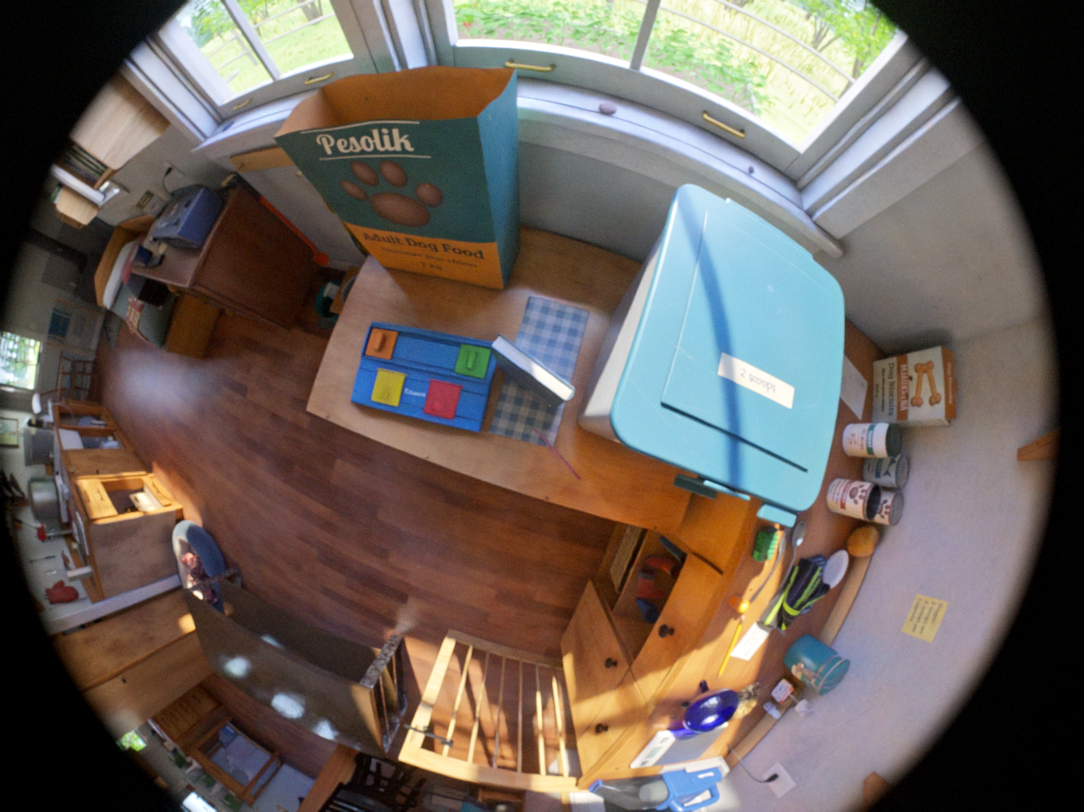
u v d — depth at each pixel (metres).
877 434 0.359
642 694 0.492
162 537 1.005
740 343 0.273
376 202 0.394
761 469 0.267
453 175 0.315
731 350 0.272
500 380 0.652
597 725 0.516
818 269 0.286
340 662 1.033
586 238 0.674
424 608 1.224
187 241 0.509
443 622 1.219
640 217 0.536
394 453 1.277
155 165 0.347
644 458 0.642
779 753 0.260
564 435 0.644
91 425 1.008
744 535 0.455
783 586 0.420
